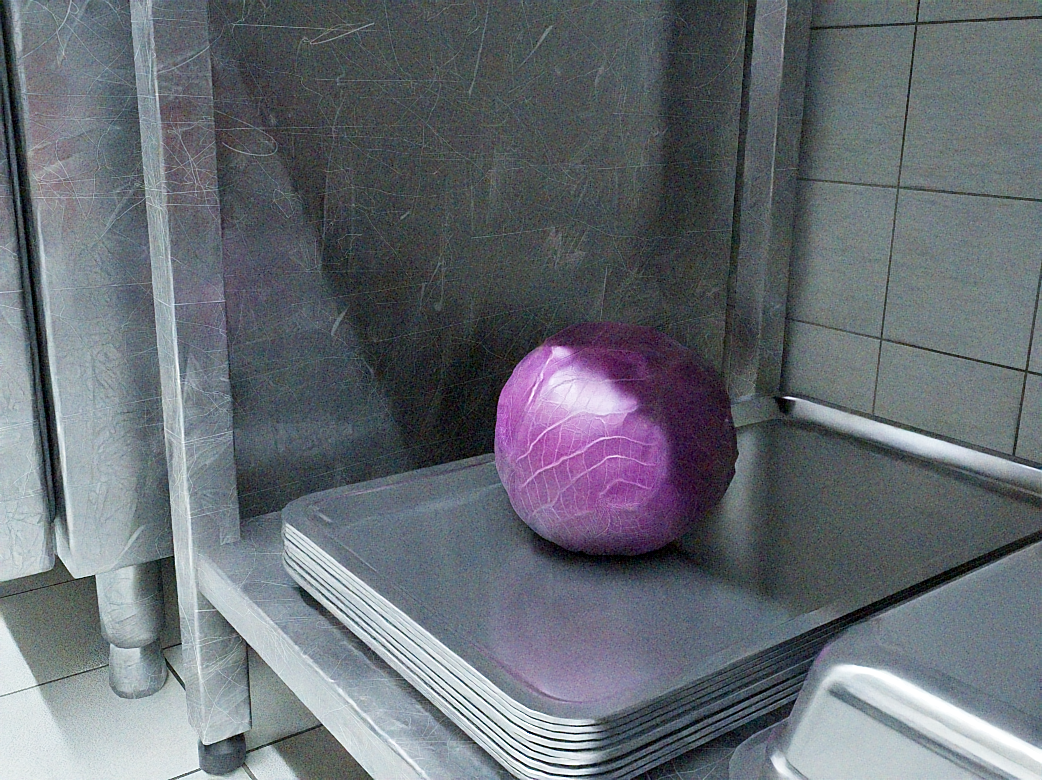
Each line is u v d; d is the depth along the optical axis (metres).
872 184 1.041
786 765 0.368
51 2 0.721
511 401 0.654
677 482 0.619
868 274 1.059
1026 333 0.934
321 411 0.918
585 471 0.611
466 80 0.929
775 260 1.072
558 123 1.000
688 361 0.641
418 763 0.525
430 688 0.547
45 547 0.807
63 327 0.774
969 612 0.379
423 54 0.898
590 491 0.615
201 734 0.807
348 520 0.717
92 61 0.745
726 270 1.186
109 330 0.794
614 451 0.607
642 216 1.091
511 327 1.022
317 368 0.907
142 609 0.907
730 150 1.146
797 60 1.024
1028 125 0.905
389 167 0.904
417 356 0.965
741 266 1.091
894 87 1.004
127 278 0.794
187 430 0.739
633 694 0.487
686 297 1.157
